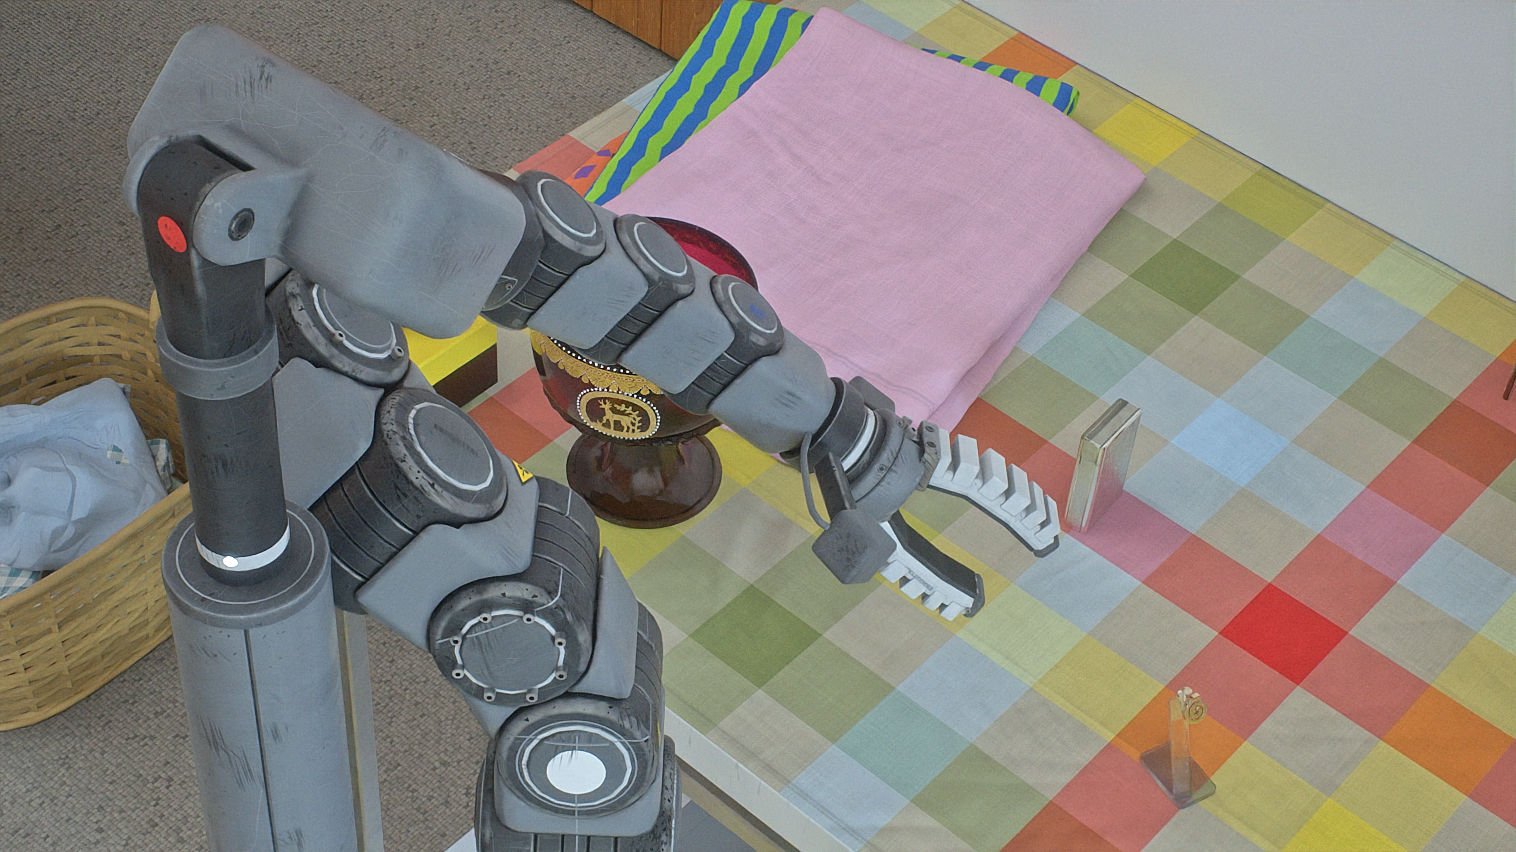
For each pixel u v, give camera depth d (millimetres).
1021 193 1507
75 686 2279
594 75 3032
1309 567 1331
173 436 2461
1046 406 1408
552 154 1542
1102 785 1218
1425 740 1251
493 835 878
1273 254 1517
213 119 678
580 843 880
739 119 1535
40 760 2248
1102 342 1450
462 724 2306
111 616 2251
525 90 3002
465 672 823
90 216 2786
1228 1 1530
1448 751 1247
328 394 794
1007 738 1235
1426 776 1235
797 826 1206
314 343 796
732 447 1368
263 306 686
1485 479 1388
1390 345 1464
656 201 1466
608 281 1002
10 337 2372
